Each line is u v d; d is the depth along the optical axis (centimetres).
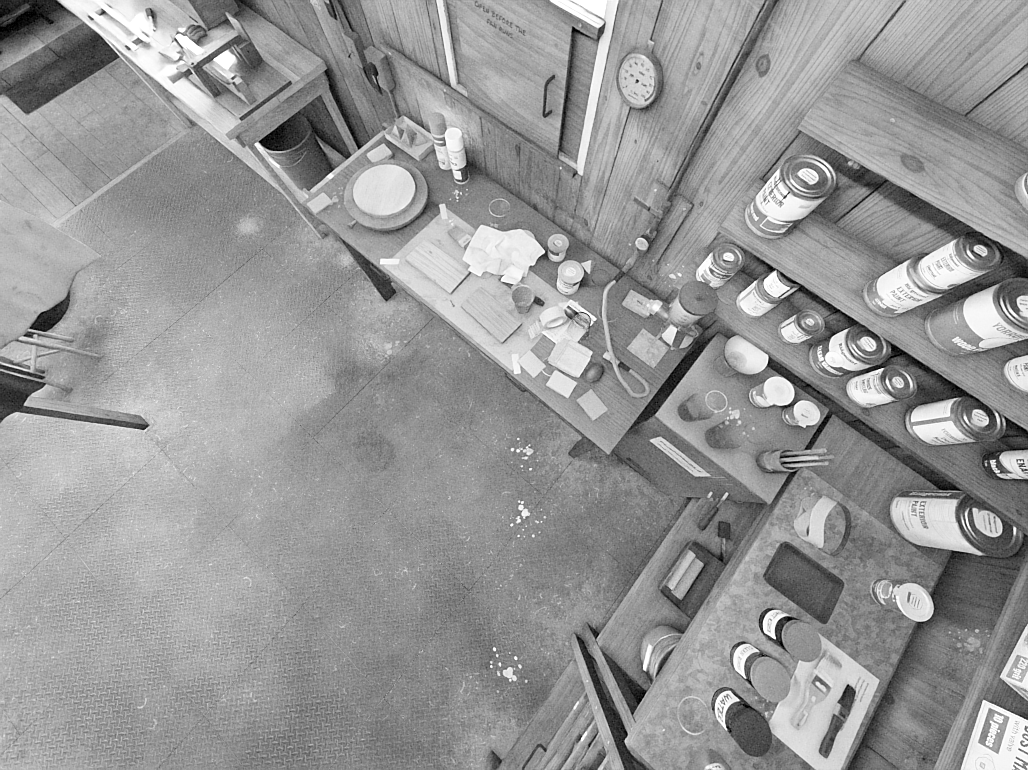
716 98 82.2
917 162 57.7
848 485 123.2
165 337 233.5
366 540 201.5
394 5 124.7
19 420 219.1
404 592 194.6
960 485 95.9
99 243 252.1
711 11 71.5
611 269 149.8
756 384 132.6
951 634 104.9
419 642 188.4
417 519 204.4
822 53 65.8
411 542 201.2
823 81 68.5
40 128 279.3
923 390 102.2
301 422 218.9
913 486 123.1
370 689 183.0
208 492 208.1
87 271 246.2
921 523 111.4
